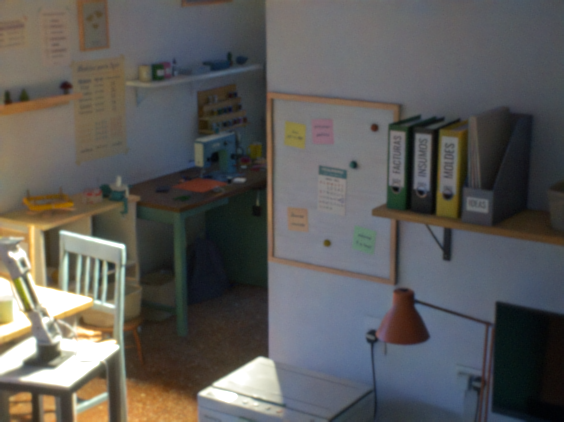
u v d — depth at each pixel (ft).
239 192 21.101
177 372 18.752
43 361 13.274
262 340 20.153
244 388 10.852
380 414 11.321
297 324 11.655
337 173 10.916
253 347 19.824
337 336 11.402
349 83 10.653
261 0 24.283
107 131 20.665
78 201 19.559
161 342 20.087
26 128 18.965
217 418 10.684
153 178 21.888
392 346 11.054
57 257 19.670
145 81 20.763
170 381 18.390
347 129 10.745
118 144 20.972
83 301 14.902
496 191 9.295
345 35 10.561
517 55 9.666
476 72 9.908
